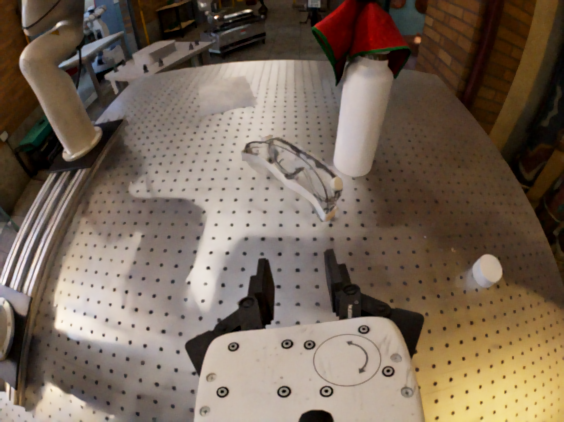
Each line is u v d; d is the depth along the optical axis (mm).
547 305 286
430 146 529
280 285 350
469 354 269
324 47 288
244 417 80
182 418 237
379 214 417
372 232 397
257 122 577
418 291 335
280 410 82
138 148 543
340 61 316
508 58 689
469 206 425
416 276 349
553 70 625
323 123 571
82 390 236
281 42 3480
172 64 977
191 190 456
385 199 436
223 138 545
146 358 281
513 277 330
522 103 835
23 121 1607
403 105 636
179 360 284
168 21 4209
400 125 574
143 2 3155
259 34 3275
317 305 343
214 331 144
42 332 277
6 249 1334
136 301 330
